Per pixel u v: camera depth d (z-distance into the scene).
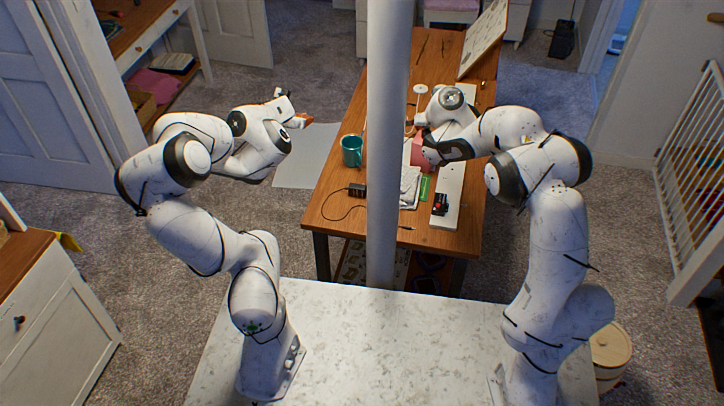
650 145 3.005
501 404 1.315
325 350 1.435
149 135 3.421
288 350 1.354
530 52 4.046
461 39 2.515
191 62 3.637
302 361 1.413
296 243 2.777
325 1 4.690
